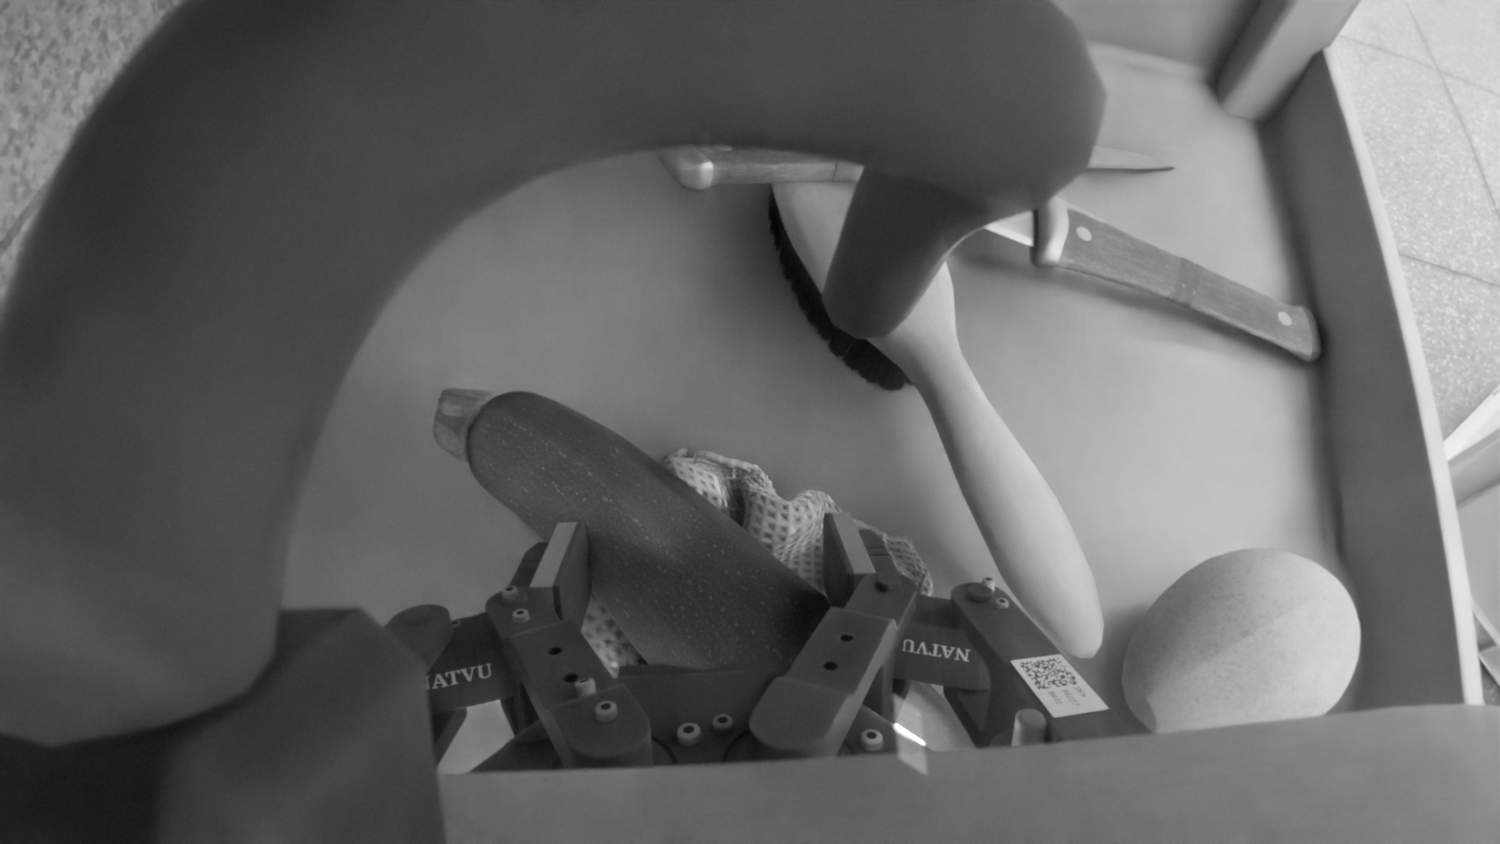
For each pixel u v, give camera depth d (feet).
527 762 0.371
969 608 0.501
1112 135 1.265
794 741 0.346
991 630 0.475
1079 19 1.335
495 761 0.372
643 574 0.637
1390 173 3.831
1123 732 0.380
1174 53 1.342
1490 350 3.294
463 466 0.930
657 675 0.442
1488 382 3.202
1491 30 4.803
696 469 0.868
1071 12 1.328
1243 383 1.039
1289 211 1.195
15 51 0.686
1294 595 0.694
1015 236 0.997
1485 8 4.971
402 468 0.925
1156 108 1.307
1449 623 0.717
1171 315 1.089
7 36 0.666
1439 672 0.714
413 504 0.904
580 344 1.019
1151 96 1.323
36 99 0.740
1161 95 1.326
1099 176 1.215
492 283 1.060
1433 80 4.325
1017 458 0.823
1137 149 1.252
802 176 0.897
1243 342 1.073
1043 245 0.975
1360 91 4.167
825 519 0.659
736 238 1.117
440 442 0.751
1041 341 1.055
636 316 1.044
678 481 0.714
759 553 0.665
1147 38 1.331
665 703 0.416
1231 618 0.703
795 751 0.342
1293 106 1.235
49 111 0.764
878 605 0.506
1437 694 0.709
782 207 1.008
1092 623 0.739
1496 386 3.195
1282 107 1.273
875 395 1.003
